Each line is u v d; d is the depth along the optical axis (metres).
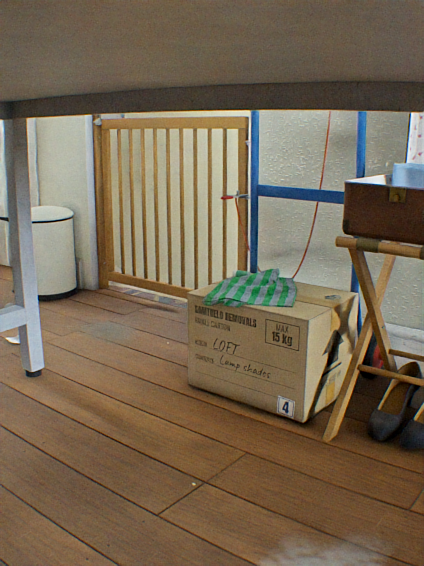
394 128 1.653
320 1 0.317
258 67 0.745
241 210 2.118
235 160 3.396
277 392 1.499
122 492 1.191
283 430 1.446
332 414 1.413
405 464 1.272
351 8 0.333
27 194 1.630
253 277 1.680
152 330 2.158
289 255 1.971
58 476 1.242
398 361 1.774
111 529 1.070
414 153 1.563
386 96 0.930
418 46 0.481
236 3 0.329
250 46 0.531
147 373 1.789
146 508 1.139
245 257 2.155
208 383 1.646
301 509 1.131
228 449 1.363
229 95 1.115
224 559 0.990
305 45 0.516
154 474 1.260
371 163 1.722
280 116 1.883
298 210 1.915
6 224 3.021
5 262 3.099
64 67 0.690
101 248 2.637
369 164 1.727
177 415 1.528
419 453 1.314
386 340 1.512
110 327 2.185
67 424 1.472
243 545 1.027
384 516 1.093
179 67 0.743
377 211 1.213
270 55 0.604
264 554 1.001
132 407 1.571
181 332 2.137
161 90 1.213
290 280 1.722
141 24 0.400
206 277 3.354
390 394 1.514
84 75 0.823
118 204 2.742
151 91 1.230
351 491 1.189
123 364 1.855
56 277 2.505
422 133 1.548
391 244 1.207
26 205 1.633
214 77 0.922
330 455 1.326
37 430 1.437
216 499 1.170
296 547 1.017
